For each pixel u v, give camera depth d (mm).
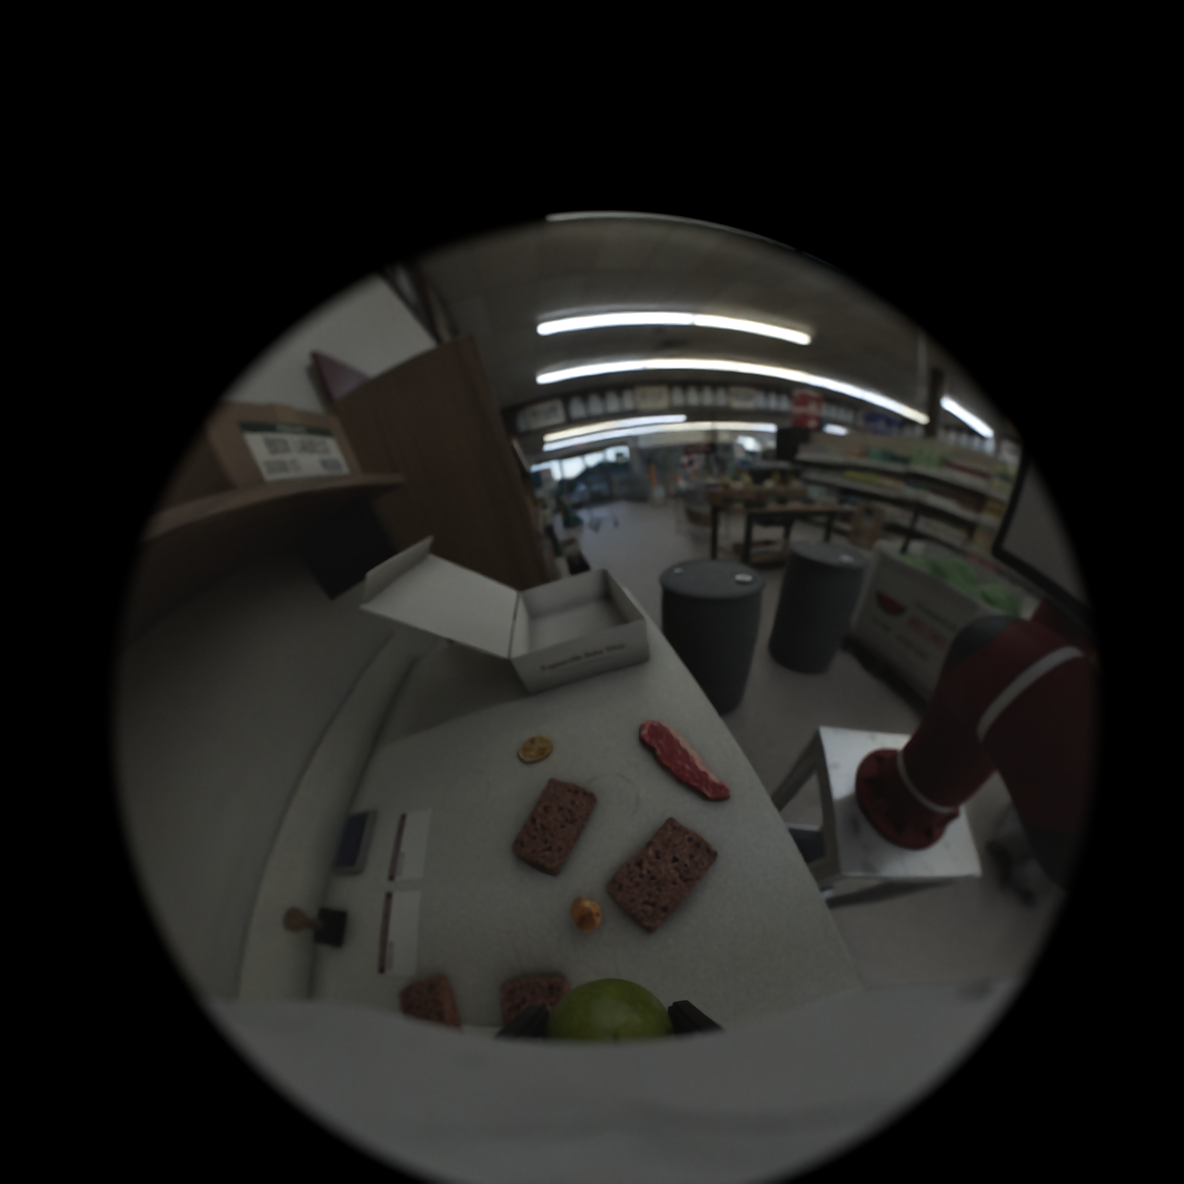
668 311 1698
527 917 226
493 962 198
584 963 191
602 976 182
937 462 1431
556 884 245
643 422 6825
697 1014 53
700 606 963
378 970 189
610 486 10076
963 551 1792
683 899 213
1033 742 77
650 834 263
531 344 2217
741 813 256
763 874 212
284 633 299
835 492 3192
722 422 7562
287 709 294
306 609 348
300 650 332
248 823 192
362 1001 163
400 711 513
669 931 199
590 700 412
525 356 2534
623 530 5005
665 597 1093
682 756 305
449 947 210
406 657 631
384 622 586
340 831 324
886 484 2285
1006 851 500
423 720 471
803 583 1173
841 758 425
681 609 1026
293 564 312
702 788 276
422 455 488
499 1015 164
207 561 110
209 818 141
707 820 260
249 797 204
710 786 275
